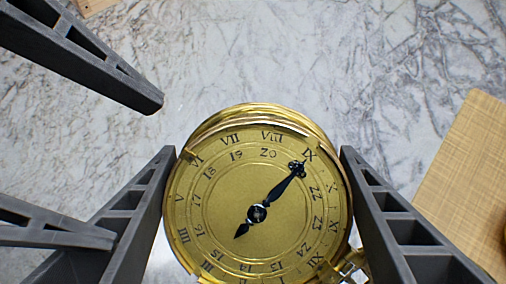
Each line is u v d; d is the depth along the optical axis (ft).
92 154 1.411
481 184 1.446
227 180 0.387
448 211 1.391
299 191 0.386
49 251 1.254
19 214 0.241
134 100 0.340
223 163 0.384
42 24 0.285
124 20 1.696
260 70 1.621
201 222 0.395
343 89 1.604
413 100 1.601
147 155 1.422
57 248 0.270
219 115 0.469
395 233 0.331
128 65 0.328
